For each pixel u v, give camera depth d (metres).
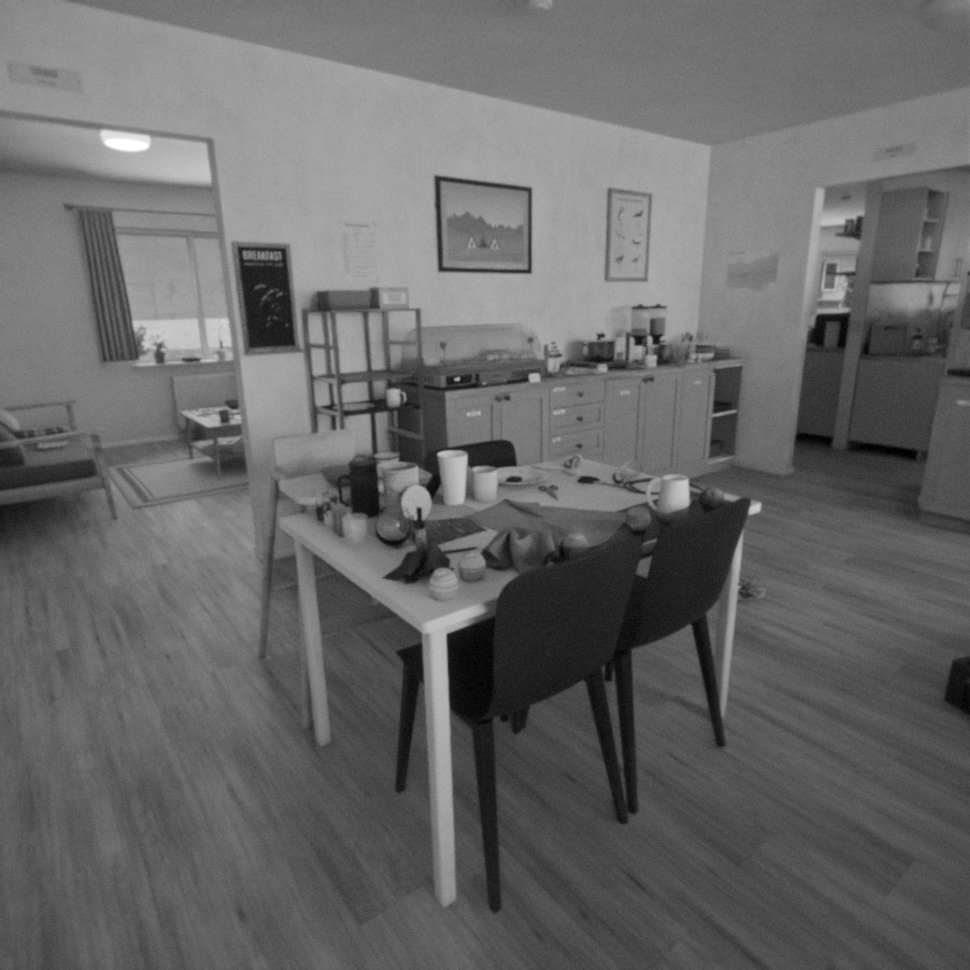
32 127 4.151
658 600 1.587
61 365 5.995
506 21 2.712
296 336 3.274
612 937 1.376
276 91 2.996
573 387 3.854
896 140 3.975
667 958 1.330
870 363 5.484
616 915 1.425
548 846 1.609
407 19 2.678
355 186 3.319
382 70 3.251
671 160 4.722
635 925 1.401
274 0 2.494
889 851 1.578
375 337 3.567
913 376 5.243
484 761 1.408
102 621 2.814
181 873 1.549
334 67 3.132
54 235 5.760
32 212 5.632
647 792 1.781
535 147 3.957
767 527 3.844
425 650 1.282
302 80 3.055
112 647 2.595
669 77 3.421
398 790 1.790
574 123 4.103
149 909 1.457
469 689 1.525
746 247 4.872
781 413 4.886
